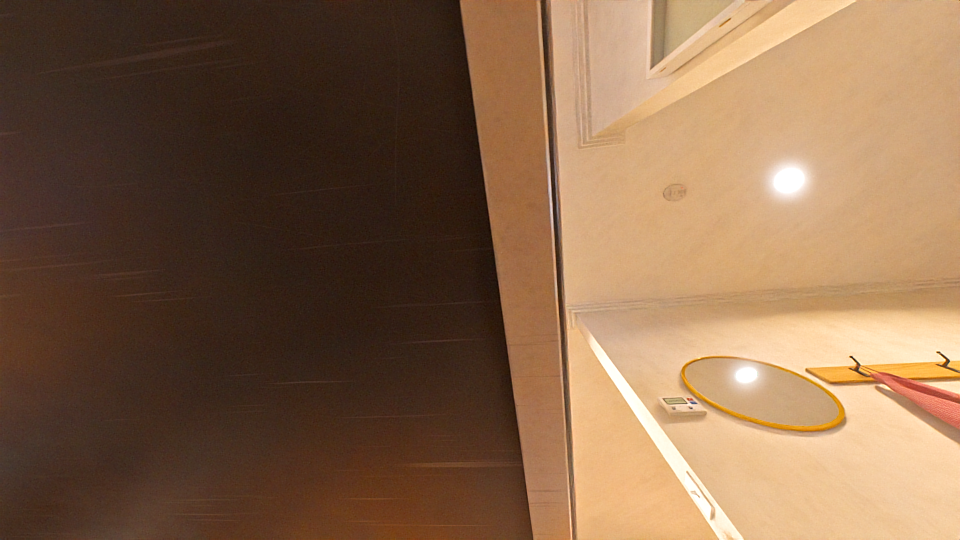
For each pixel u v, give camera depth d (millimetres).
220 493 324
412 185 192
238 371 258
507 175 155
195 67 175
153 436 296
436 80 170
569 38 1591
